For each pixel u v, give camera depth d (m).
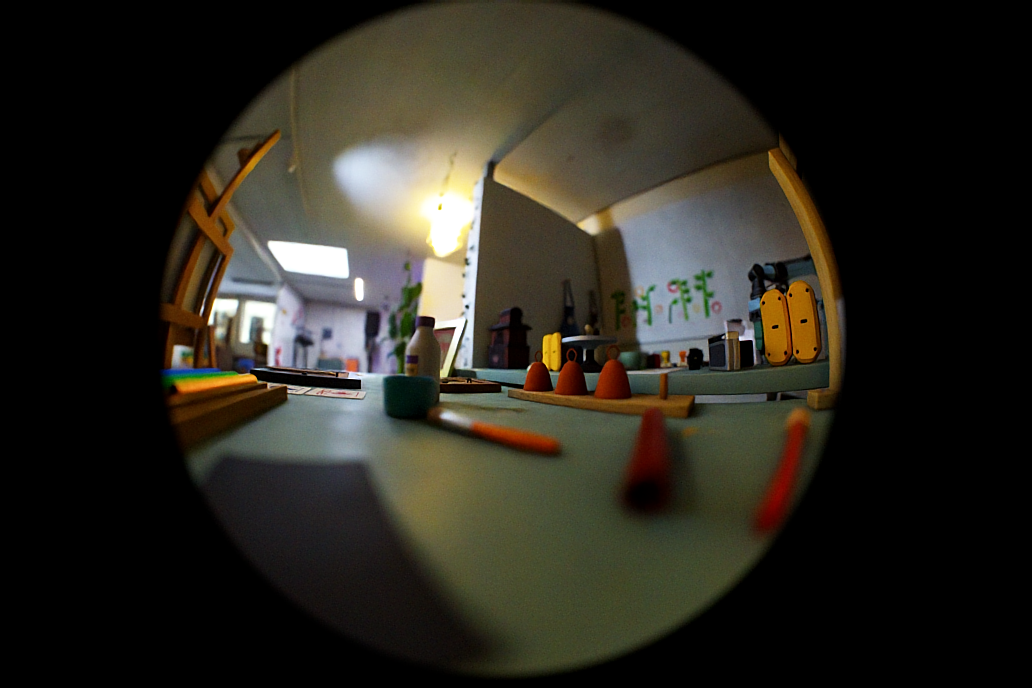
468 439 0.180
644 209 1.636
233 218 1.036
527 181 1.758
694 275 1.285
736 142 0.577
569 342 0.659
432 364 0.342
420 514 0.070
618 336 1.886
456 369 1.040
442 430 0.201
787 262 0.265
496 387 0.543
